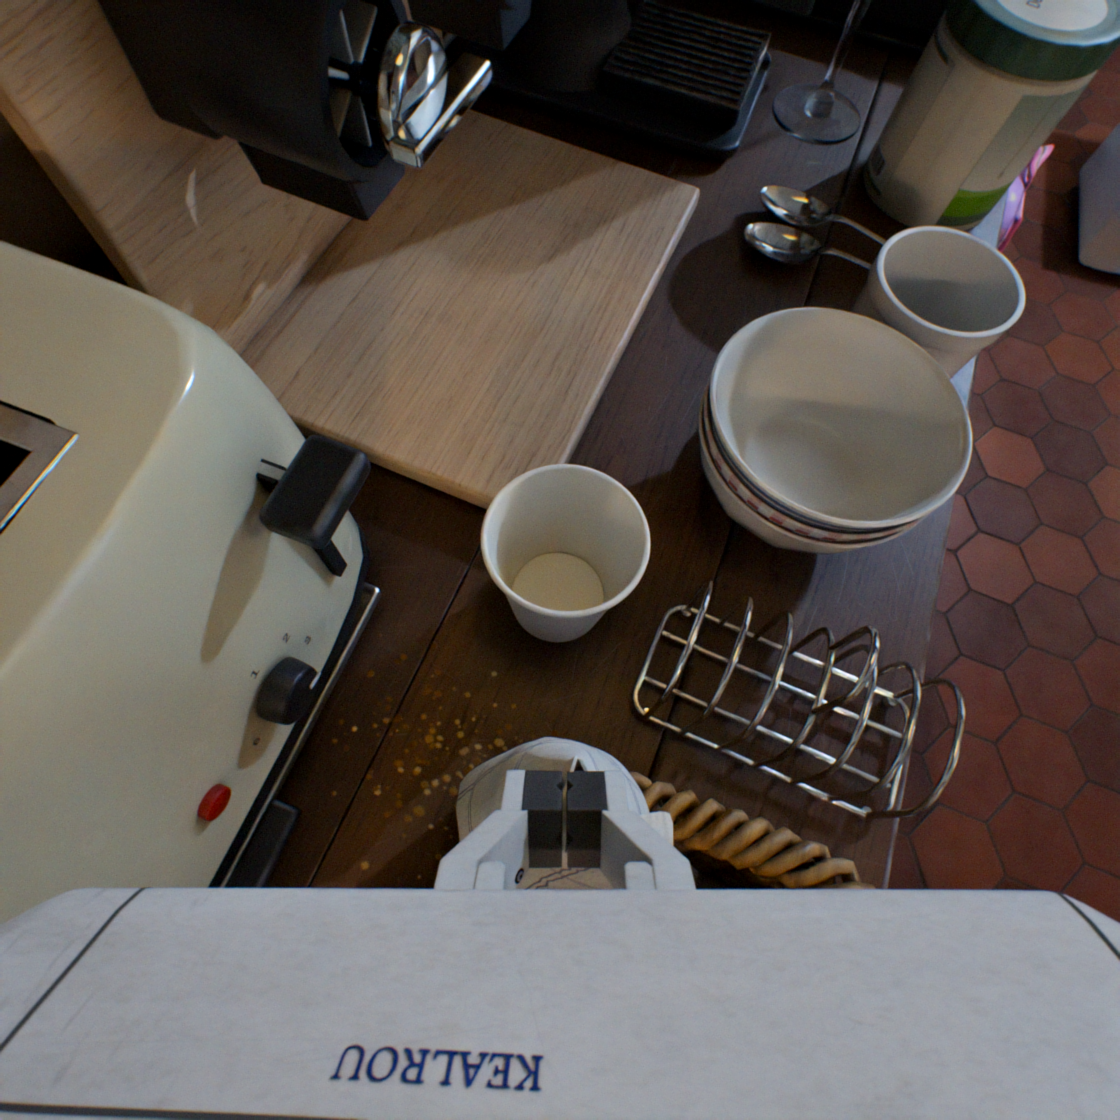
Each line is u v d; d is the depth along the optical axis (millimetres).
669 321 460
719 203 512
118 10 247
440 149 484
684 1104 82
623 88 520
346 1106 81
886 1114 81
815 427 388
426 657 354
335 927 106
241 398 205
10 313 187
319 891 114
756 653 366
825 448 384
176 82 255
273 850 294
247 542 219
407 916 108
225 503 203
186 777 228
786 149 544
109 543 166
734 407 372
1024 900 112
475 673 352
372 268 433
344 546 307
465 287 431
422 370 402
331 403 388
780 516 314
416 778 329
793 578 386
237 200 347
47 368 181
